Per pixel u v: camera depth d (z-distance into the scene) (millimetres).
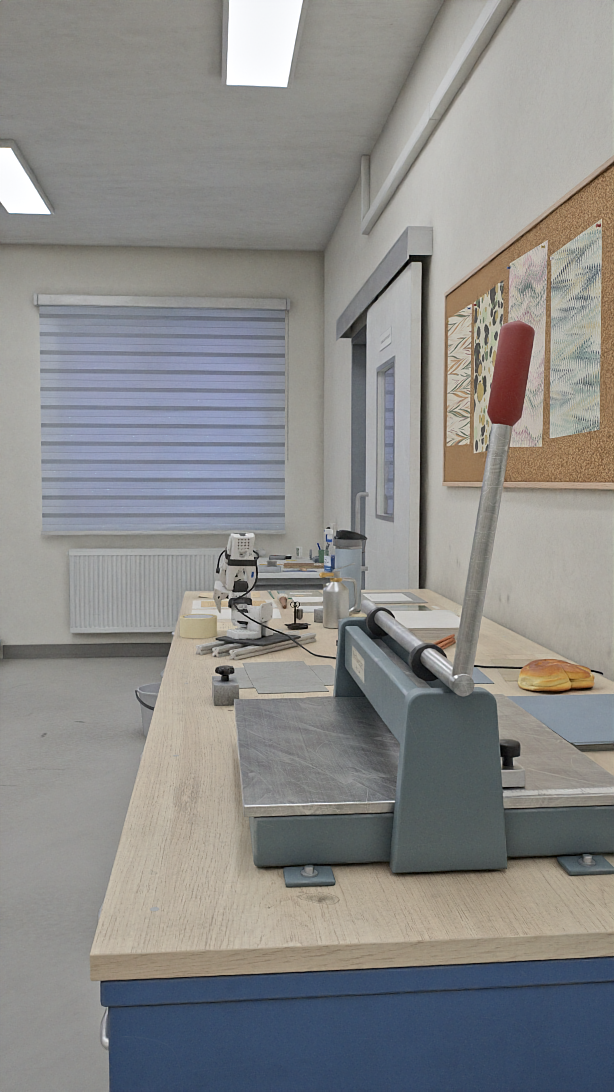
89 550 6702
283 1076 814
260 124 4411
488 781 942
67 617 6843
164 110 4244
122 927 833
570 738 1402
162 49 3640
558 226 2158
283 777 1039
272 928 832
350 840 960
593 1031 838
